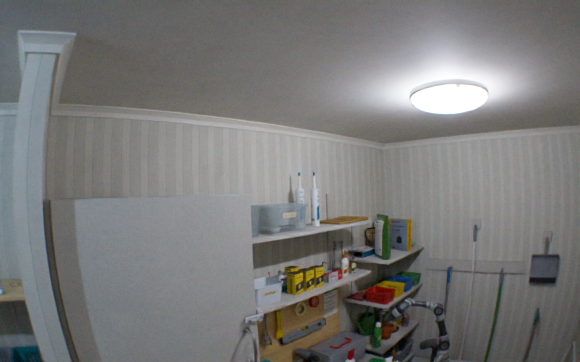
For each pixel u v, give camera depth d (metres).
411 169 2.512
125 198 0.713
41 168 0.526
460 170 2.192
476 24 0.567
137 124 1.278
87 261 0.628
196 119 1.468
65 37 0.520
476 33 0.612
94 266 0.640
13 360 0.651
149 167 1.318
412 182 2.507
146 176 1.307
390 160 2.658
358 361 1.915
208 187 1.529
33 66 0.493
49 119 0.984
